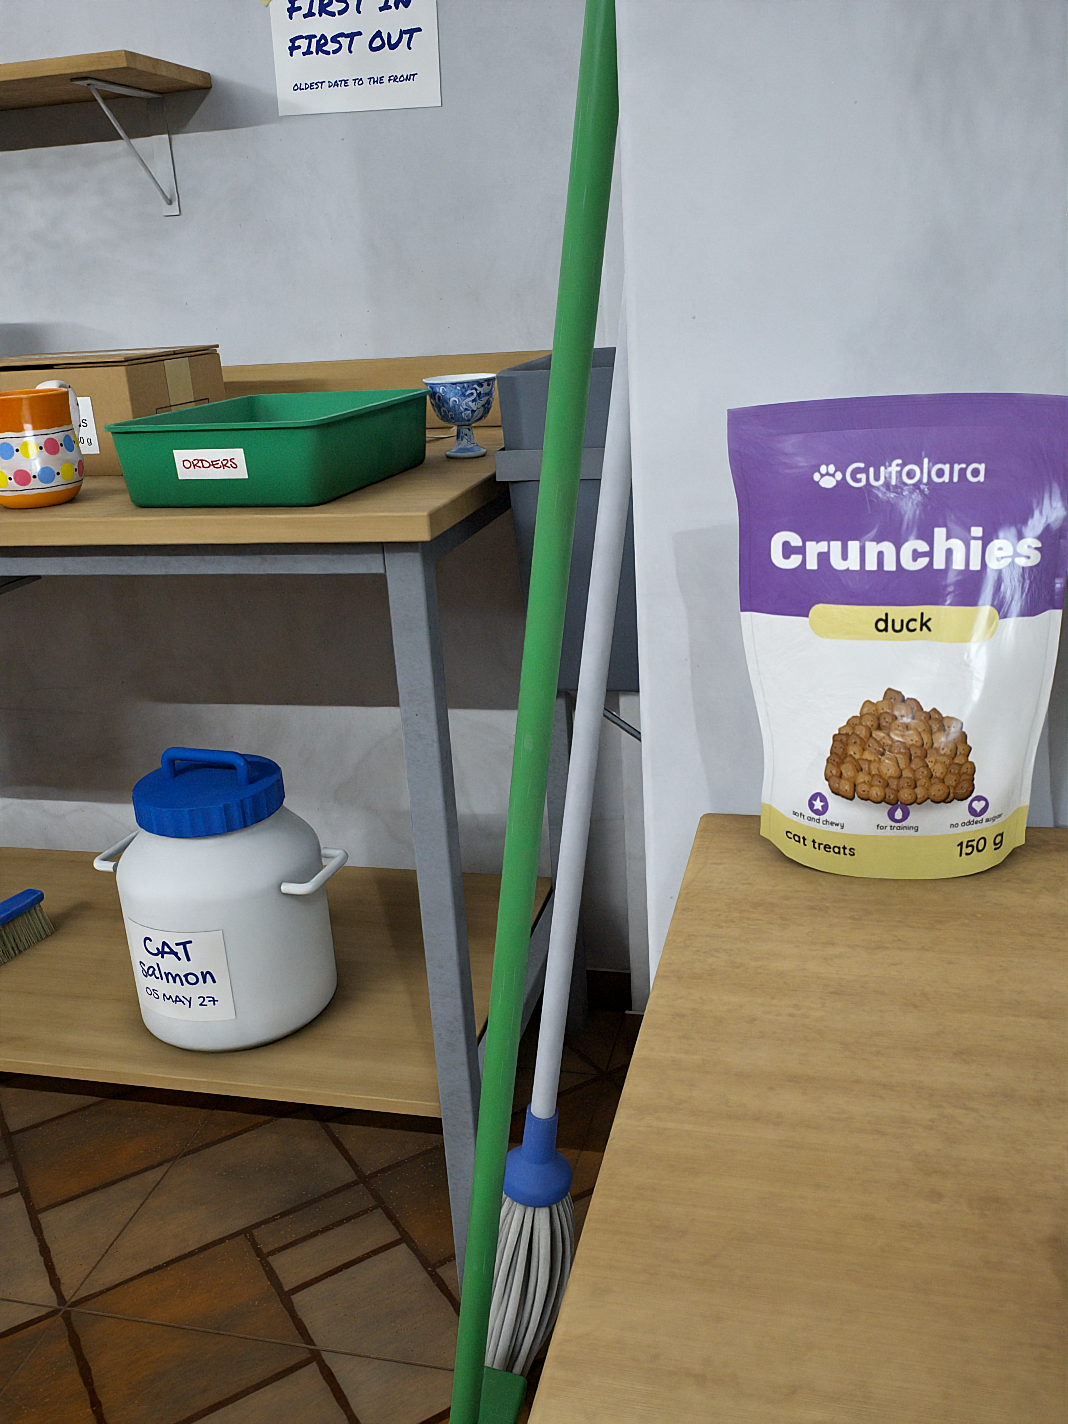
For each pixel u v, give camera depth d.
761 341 0.526
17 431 1.159
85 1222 1.513
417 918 1.690
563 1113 1.652
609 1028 1.830
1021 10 0.466
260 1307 1.369
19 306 1.730
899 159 0.492
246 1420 1.234
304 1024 1.445
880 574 0.479
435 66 1.498
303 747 1.855
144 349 1.480
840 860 0.515
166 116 1.594
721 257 0.519
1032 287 0.495
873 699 0.488
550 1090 1.157
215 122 1.583
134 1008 1.519
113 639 1.871
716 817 0.579
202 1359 1.308
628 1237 0.332
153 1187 1.565
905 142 0.489
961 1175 0.346
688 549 0.563
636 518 0.566
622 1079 1.714
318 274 1.616
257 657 1.823
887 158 0.493
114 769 1.949
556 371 0.690
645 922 1.696
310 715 1.834
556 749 1.675
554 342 0.688
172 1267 1.434
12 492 1.175
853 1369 0.288
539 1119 1.166
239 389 1.666
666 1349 0.297
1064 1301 0.303
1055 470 0.463
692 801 0.603
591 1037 1.812
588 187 0.653
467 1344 0.944
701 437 0.545
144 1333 1.345
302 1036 1.440
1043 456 0.462
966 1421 0.274
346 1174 1.565
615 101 0.642
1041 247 0.490
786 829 0.522
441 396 1.307
